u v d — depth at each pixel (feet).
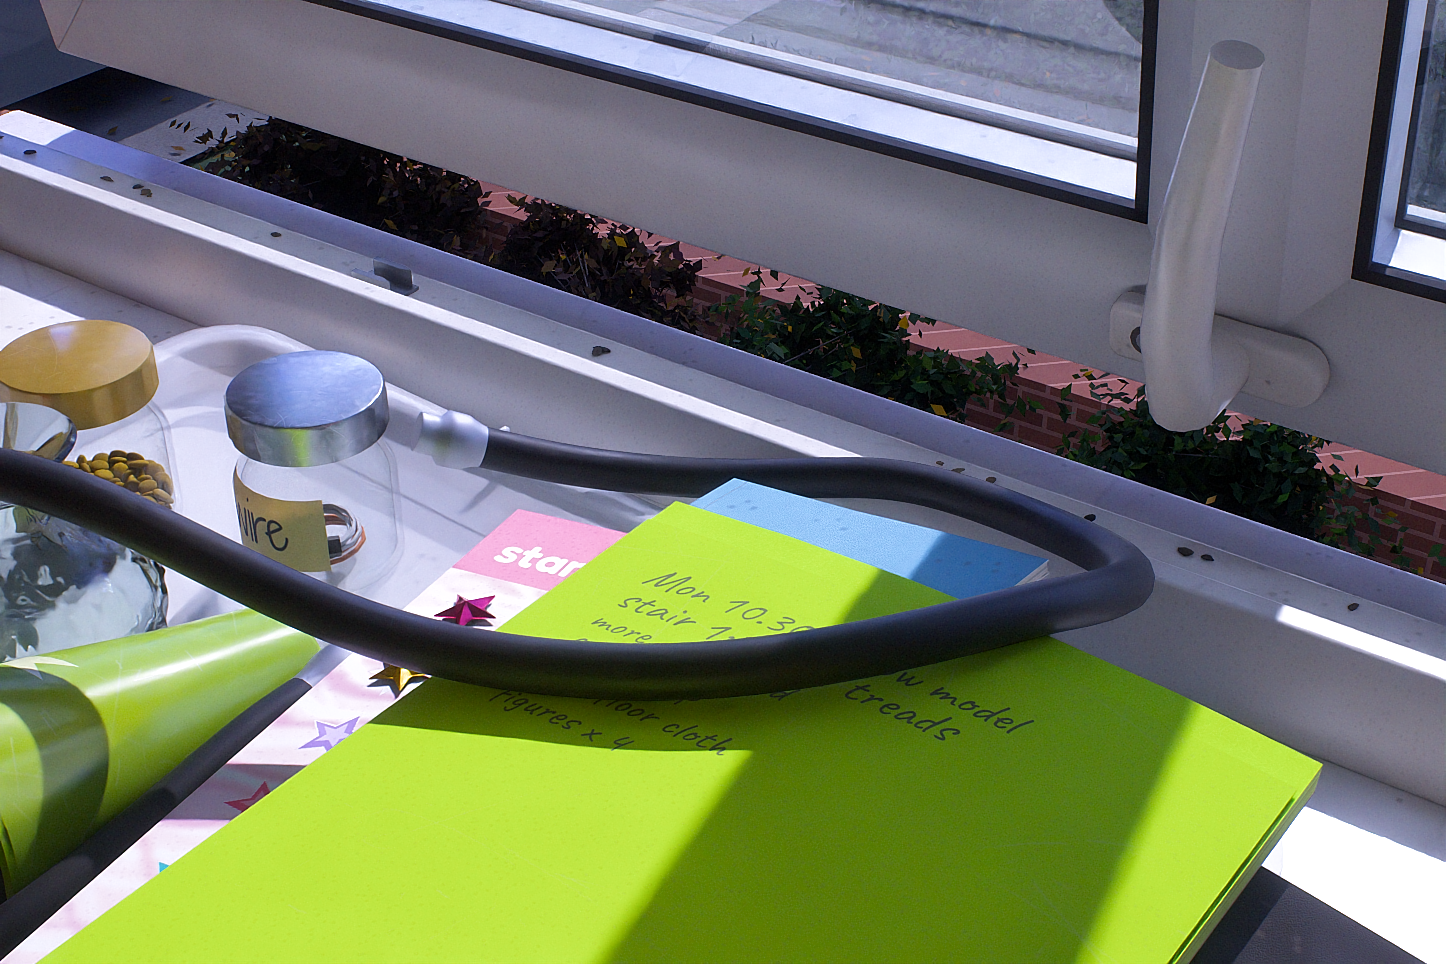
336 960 1.204
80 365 1.895
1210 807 1.316
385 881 1.262
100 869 1.413
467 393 2.187
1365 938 1.314
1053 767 1.341
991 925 1.223
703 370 2.514
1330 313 2.003
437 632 1.426
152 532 1.489
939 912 1.230
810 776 1.333
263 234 2.582
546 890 1.247
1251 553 2.174
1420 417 1.993
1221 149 1.737
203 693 1.554
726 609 1.500
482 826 1.303
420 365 2.222
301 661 1.625
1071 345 2.204
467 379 2.190
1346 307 1.995
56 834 1.437
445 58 2.565
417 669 1.434
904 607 1.498
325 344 2.288
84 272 2.502
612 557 1.578
